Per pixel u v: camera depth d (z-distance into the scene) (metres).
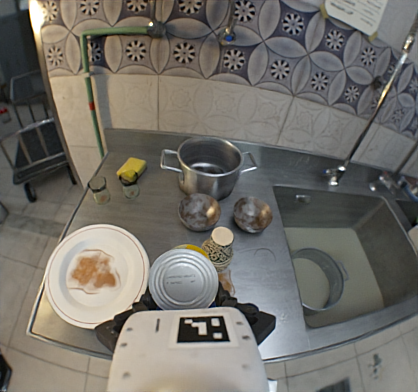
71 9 0.357
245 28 0.454
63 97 0.553
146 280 0.376
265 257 0.502
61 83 0.516
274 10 0.412
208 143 0.670
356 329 0.367
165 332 0.113
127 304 0.333
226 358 0.089
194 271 0.199
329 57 0.497
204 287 0.196
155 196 0.592
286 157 0.754
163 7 0.402
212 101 0.619
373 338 1.023
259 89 0.590
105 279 0.369
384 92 0.495
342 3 0.365
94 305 0.325
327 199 0.792
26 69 2.332
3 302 0.797
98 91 0.560
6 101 2.725
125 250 0.422
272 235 0.556
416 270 0.550
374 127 0.670
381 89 0.550
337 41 0.457
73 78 0.513
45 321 0.282
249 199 0.590
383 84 0.498
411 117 0.615
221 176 0.526
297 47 0.486
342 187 0.788
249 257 0.496
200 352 0.094
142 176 0.644
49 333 0.268
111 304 0.332
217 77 0.561
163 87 0.576
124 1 0.374
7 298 0.826
